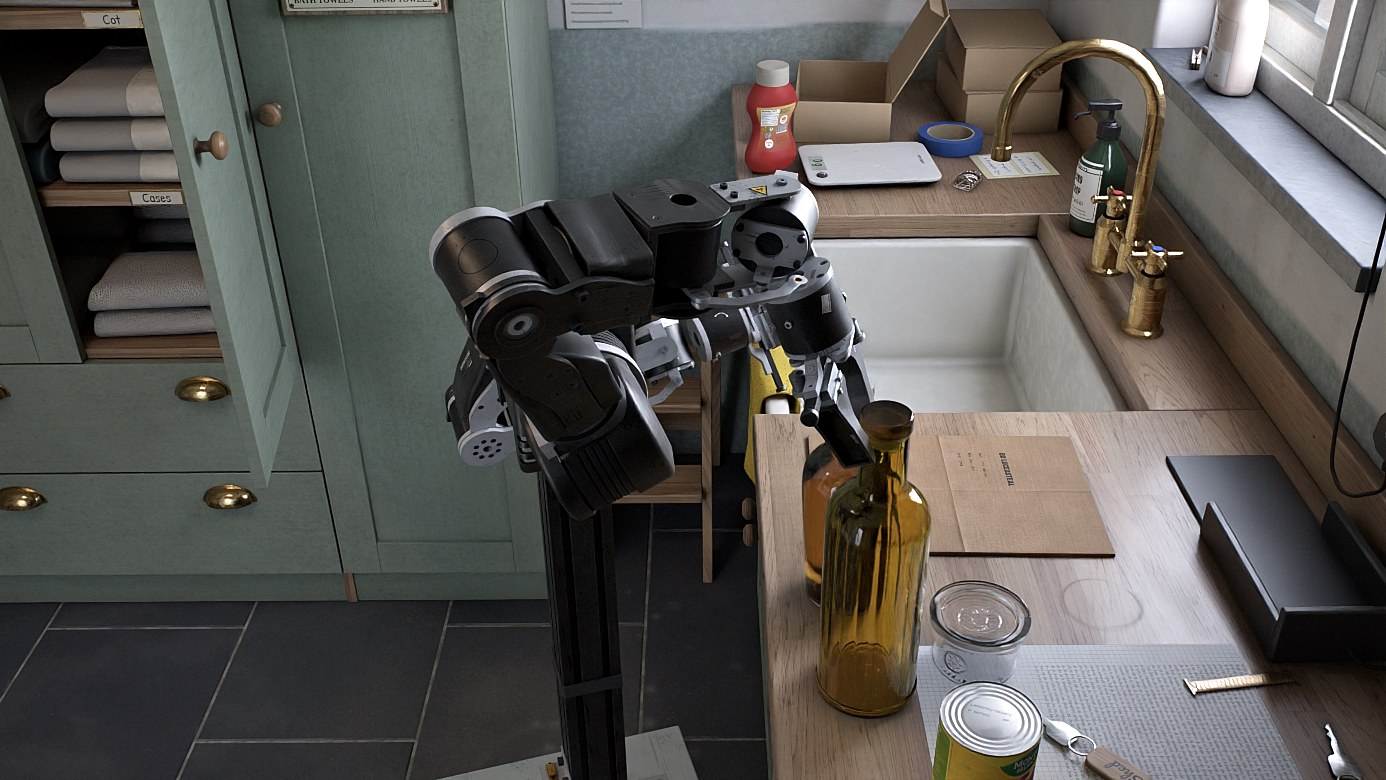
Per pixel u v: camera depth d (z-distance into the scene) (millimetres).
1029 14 2371
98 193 2137
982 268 2014
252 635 2511
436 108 2028
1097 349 1694
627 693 2365
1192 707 1095
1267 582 1224
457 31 1955
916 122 2336
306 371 2277
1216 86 1724
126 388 2297
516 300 769
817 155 2153
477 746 2259
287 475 2398
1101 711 1092
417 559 2504
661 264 852
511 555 2497
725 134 2617
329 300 2201
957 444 1434
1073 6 2313
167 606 2587
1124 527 1309
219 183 1831
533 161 2260
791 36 2510
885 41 2514
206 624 2540
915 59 2184
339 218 2129
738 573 2654
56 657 2464
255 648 2479
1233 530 1293
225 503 2400
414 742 2272
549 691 2372
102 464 2386
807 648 1163
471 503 2441
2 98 2018
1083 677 1127
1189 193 1767
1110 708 1095
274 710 2339
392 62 1989
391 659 2449
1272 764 1040
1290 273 1465
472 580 2565
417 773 2208
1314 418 1370
